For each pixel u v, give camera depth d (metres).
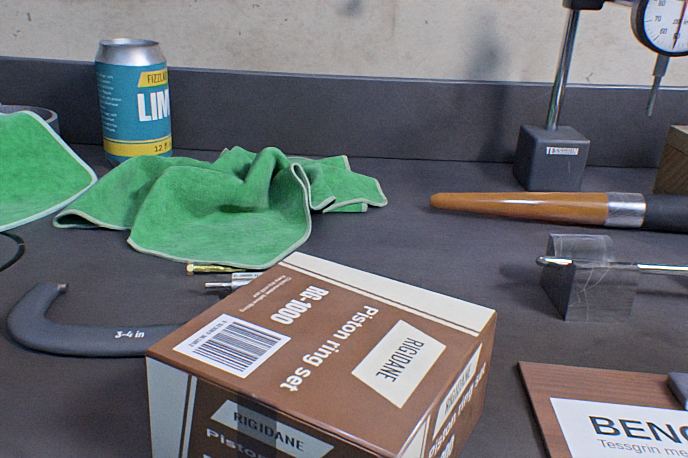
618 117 0.716
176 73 0.699
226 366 0.259
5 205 0.551
